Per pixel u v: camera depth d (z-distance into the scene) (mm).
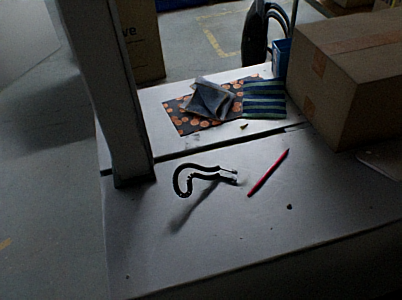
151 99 991
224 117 893
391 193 697
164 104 965
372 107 706
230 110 924
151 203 725
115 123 646
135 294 590
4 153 1974
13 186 1787
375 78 656
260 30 2099
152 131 890
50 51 2773
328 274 804
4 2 2287
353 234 642
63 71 2575
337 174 744
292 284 785
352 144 779
